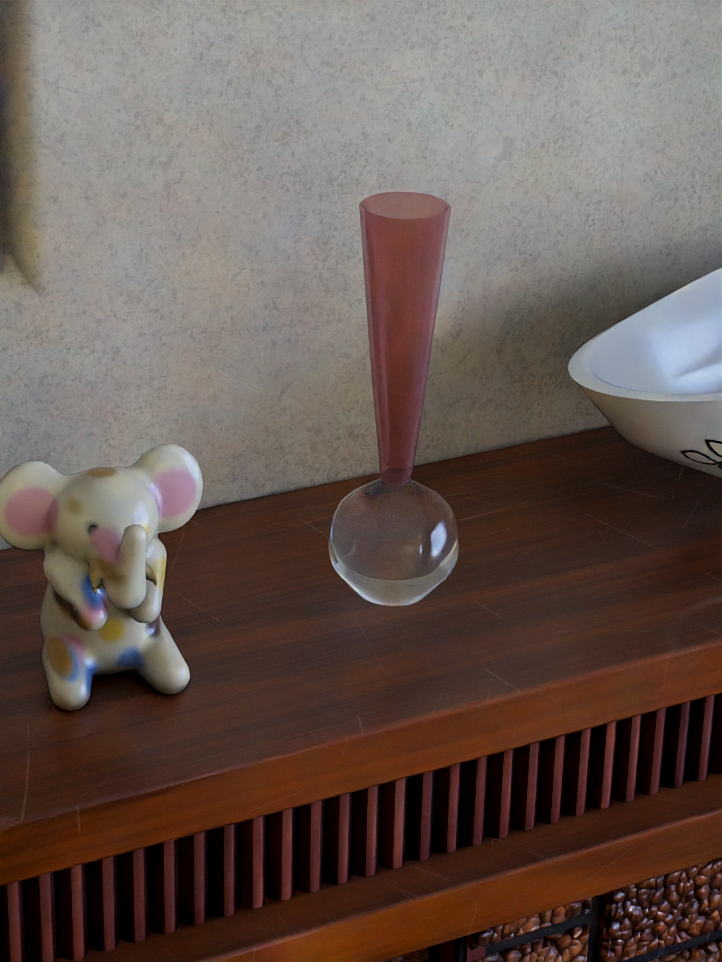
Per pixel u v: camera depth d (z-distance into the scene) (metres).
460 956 0.982
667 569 0.945
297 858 0.866
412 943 0.875
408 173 0.976
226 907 0.853
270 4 0.917
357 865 0.879
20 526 0.824
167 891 0.837
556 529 0.976
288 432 0.996
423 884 0.876
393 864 0.884
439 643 0.885
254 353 0.973
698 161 1.045
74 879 0.816
